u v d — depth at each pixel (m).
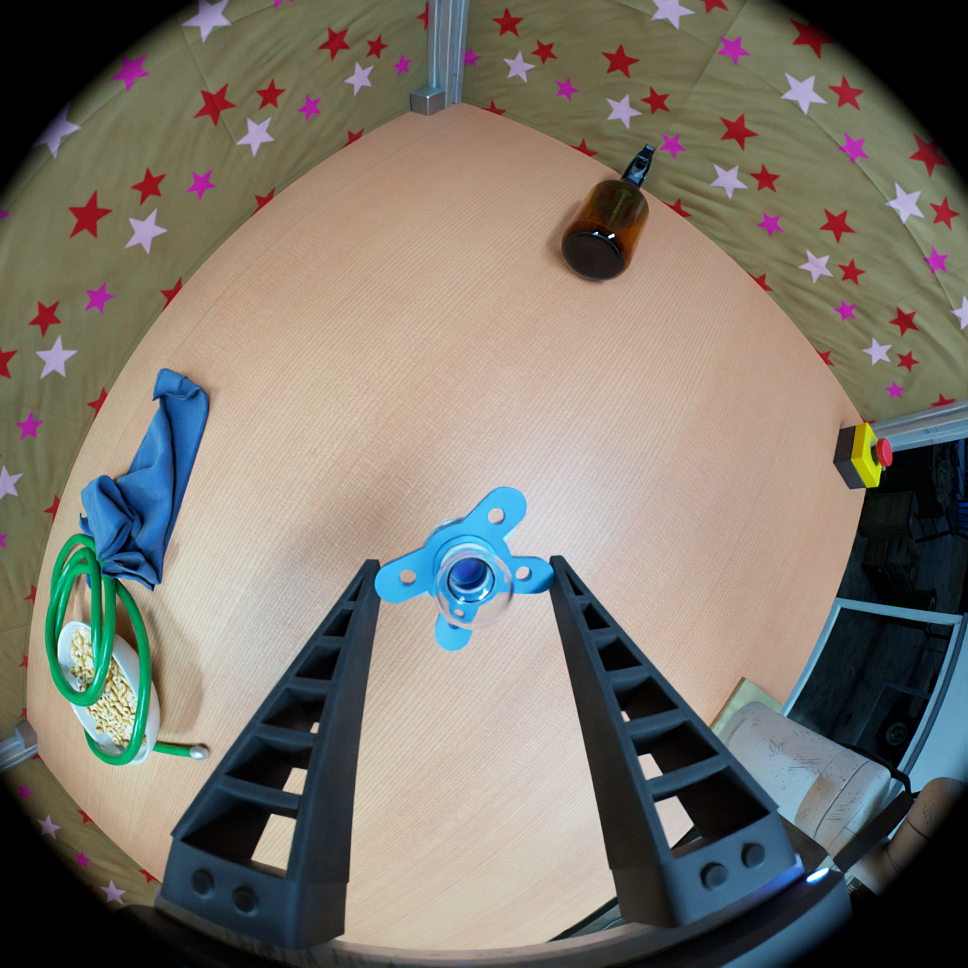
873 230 0.164
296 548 0.270
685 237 0.349
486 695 0.275
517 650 0.281
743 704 0.291
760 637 0.309
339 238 0.298
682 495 0.310
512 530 0.105
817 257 0.254
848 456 0.319
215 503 0.264
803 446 0.339
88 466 0.244
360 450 0.283
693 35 0.113
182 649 0.245
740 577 0.311
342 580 0.272
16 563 0.170
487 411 0.297
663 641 0.296
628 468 0.306
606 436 0.307
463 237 0.312
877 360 0.279
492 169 0.327
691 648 0.298
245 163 0.223
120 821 0.181
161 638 0.242
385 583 0.093
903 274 0.166
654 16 0.112
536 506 0.294
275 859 0.222
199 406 0.266
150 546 0.232
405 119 0.327
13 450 0.143
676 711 0.054
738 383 0.333
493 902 0.244
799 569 0.323
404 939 0.219
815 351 0.363
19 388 0.129
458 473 0.290
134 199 0.146
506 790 0.266
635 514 0.303
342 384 0.286
